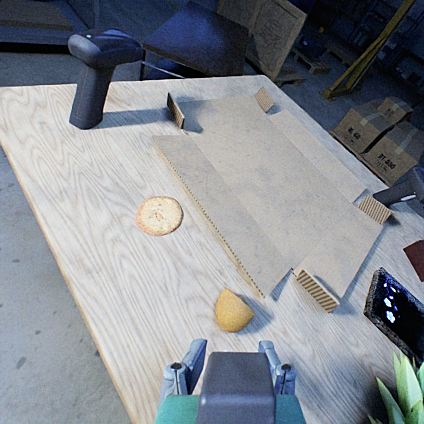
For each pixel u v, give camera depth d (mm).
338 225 532
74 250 298
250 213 450
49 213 313
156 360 263
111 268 302
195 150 494
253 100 728
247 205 460
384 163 2187
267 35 2558
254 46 2709
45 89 442
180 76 1488
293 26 2340
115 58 378
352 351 363
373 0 7023
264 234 431
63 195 334
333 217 545
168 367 162
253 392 96
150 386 248
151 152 450
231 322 290
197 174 443
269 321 340
